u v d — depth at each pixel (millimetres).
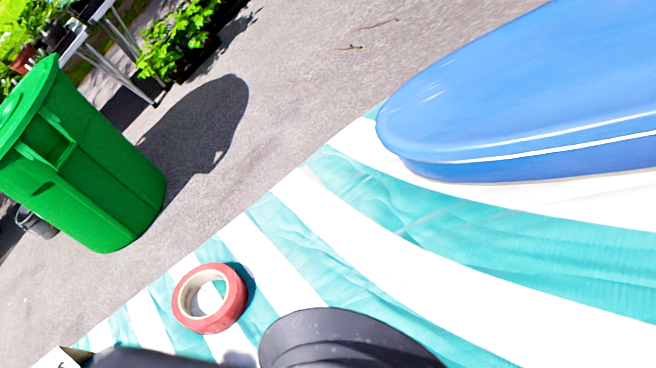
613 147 354
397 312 378
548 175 377
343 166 499
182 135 2217
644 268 339
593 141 351
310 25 1844
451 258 378
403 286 386
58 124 1652
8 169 1761
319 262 460
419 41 1404
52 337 2166
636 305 332
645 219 352
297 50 1819
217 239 608
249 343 479
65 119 1713
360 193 464
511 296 350
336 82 1541
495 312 349
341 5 1768
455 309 359
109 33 2954
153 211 1988
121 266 2014
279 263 503
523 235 367
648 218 352
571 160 364
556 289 345
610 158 360
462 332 350
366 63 1489
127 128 2817
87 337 727
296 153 1516
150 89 2860
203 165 1933
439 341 353
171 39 2377
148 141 2482
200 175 1911
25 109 1655
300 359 67
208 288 572
